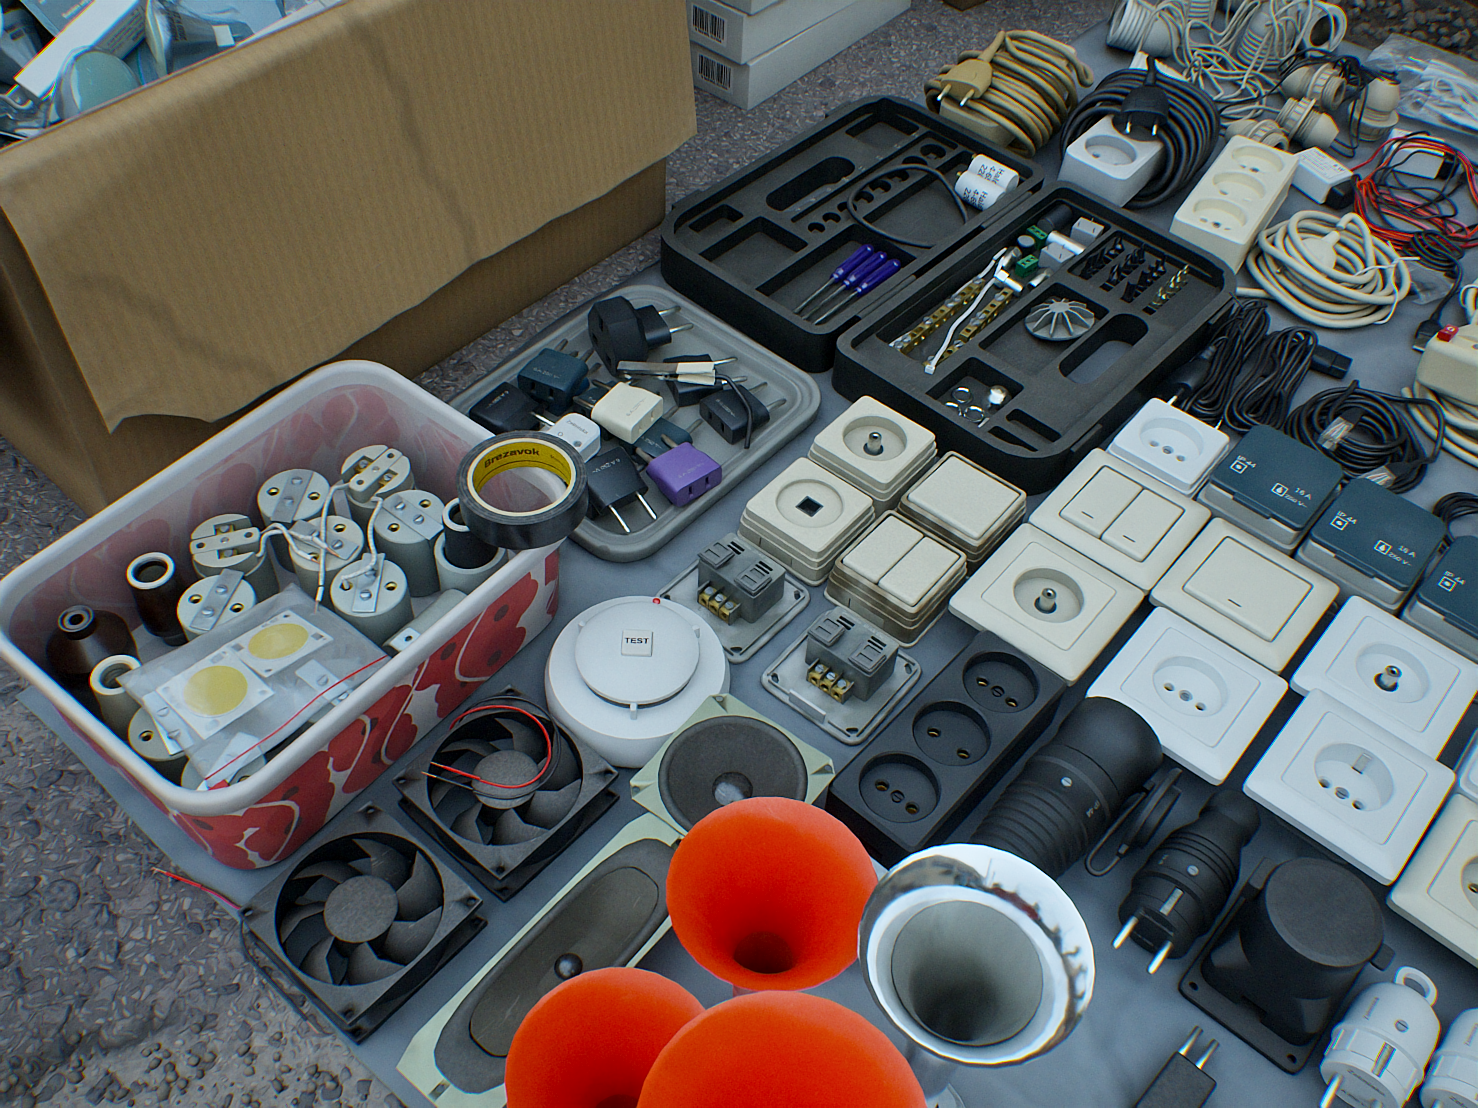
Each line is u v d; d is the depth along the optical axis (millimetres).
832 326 896
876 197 1018
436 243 799
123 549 711
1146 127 1032
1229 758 698
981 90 1030
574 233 943
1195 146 1032
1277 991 616
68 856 666
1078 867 688
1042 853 645
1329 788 698
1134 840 672
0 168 599
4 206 603
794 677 751
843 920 488
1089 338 920
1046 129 1060
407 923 627
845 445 827
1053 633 742
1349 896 609
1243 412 885
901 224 1008
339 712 624
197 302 692
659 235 1010
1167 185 1060
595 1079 483
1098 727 685
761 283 937
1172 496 815
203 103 651
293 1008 626
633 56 854
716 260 973
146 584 699
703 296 946
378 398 787
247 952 636
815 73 1167
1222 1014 636
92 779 695
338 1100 601
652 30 857
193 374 708
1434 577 764
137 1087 600
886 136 1083
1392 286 972
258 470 764
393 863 655
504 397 841
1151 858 663
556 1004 464
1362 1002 617
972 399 894
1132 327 942
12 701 725
